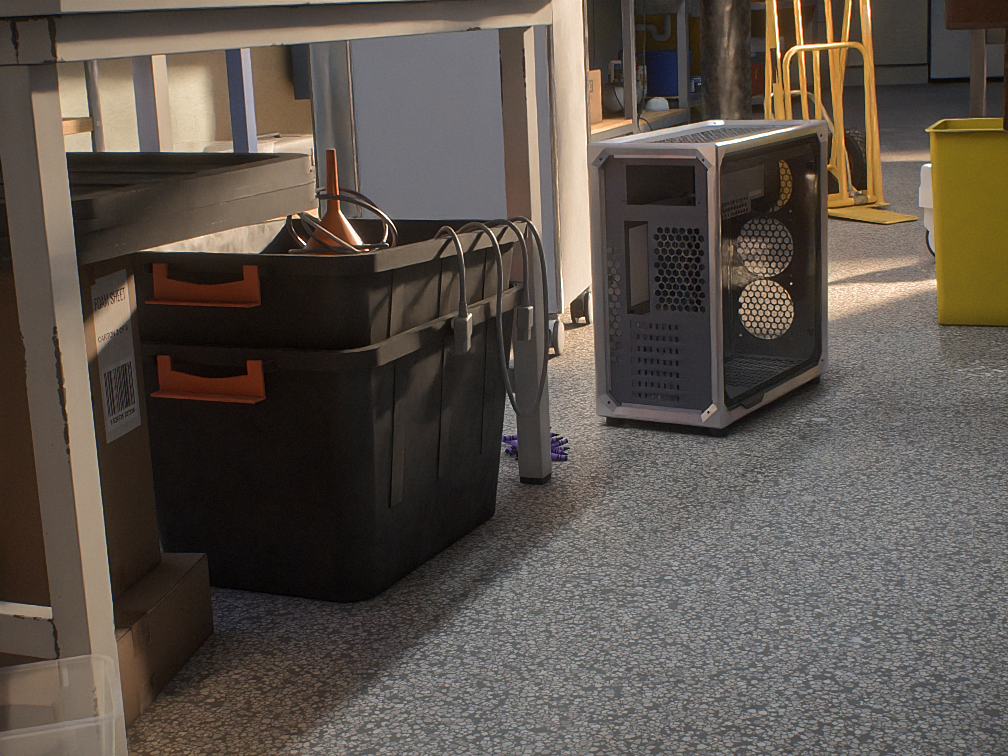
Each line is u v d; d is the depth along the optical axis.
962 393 2.976
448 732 1.683
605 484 2.521
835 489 2.440
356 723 1.715
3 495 1.692
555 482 2.545
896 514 2.311
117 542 1.827
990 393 2.966
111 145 4.779
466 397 2.232
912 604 1.971
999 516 2.280
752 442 2.718
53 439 1.484
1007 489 2.400
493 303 2.230
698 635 1.907
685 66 8.170
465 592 2.084
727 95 7.890
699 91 9.075
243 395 1.982
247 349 1.981
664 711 1.708
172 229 1.688
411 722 1.711
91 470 1.511
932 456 2.587
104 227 1.581
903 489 2.424
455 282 2.171
